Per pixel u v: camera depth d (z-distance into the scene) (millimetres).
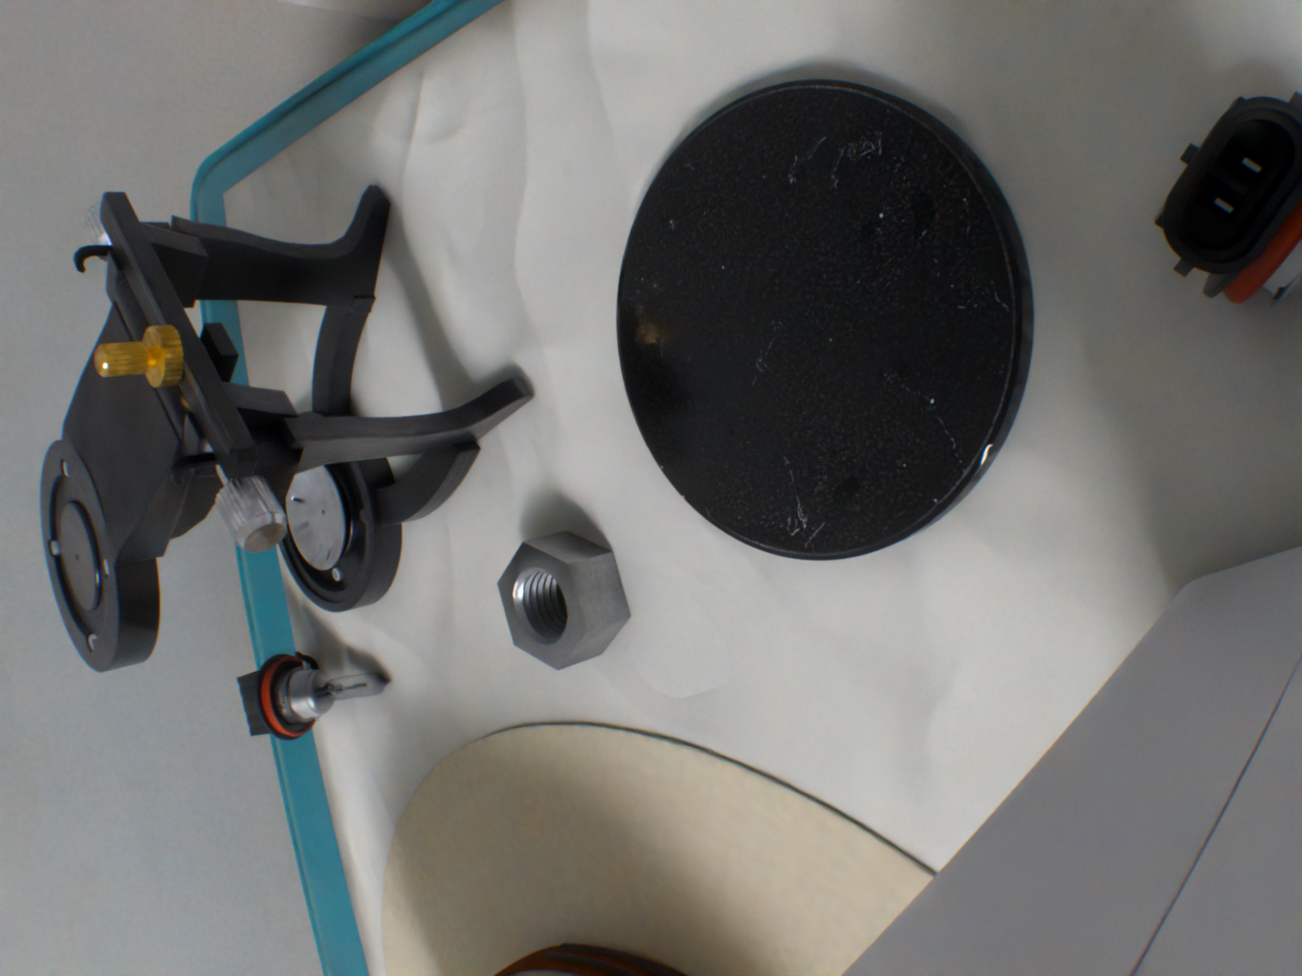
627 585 258
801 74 202
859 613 213
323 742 385
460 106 274
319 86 340
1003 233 173
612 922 282
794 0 200
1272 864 50
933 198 181
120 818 448
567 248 254
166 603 473
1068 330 175
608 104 238
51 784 425
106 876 440
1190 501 165
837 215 195
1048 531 183
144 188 469
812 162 196
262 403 228
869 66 191
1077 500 178
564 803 288
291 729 348
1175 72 154
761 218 206
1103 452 174
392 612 335
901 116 182
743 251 211
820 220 197
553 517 273
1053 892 59
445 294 290
